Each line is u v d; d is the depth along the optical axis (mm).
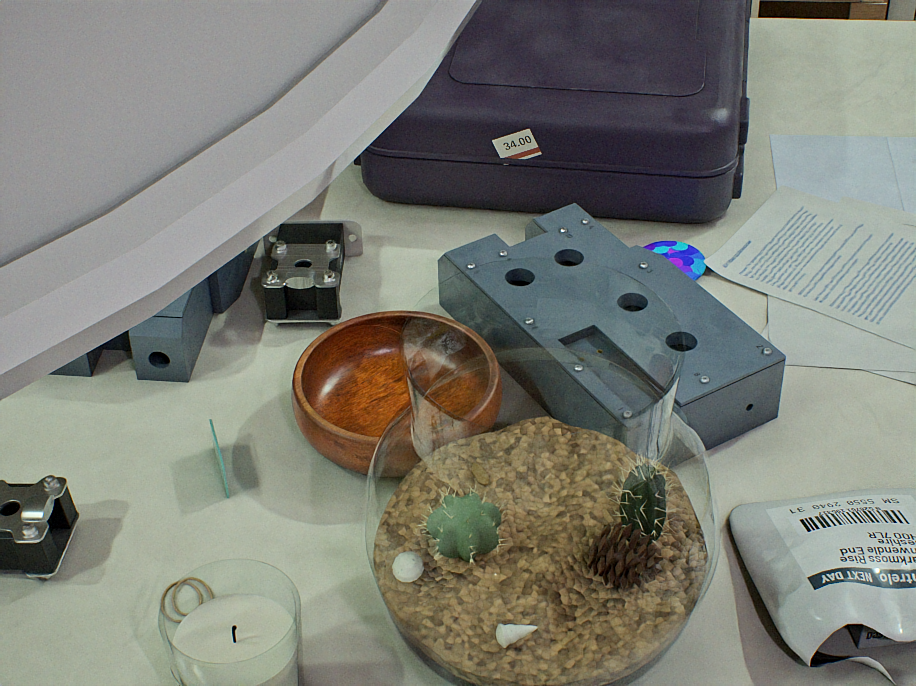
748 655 1014
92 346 82
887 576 1013
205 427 1189
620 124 1309
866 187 1406
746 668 1006
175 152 85
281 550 1092
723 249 1341
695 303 1193
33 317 78
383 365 1223
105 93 80
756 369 1135
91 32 78
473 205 1382
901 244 1339
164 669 1016
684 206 1346
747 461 1148
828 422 1177
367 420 1179
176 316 1200
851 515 1067
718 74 1349
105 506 1129
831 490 1124
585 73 1353
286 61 91
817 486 1127
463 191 1371
